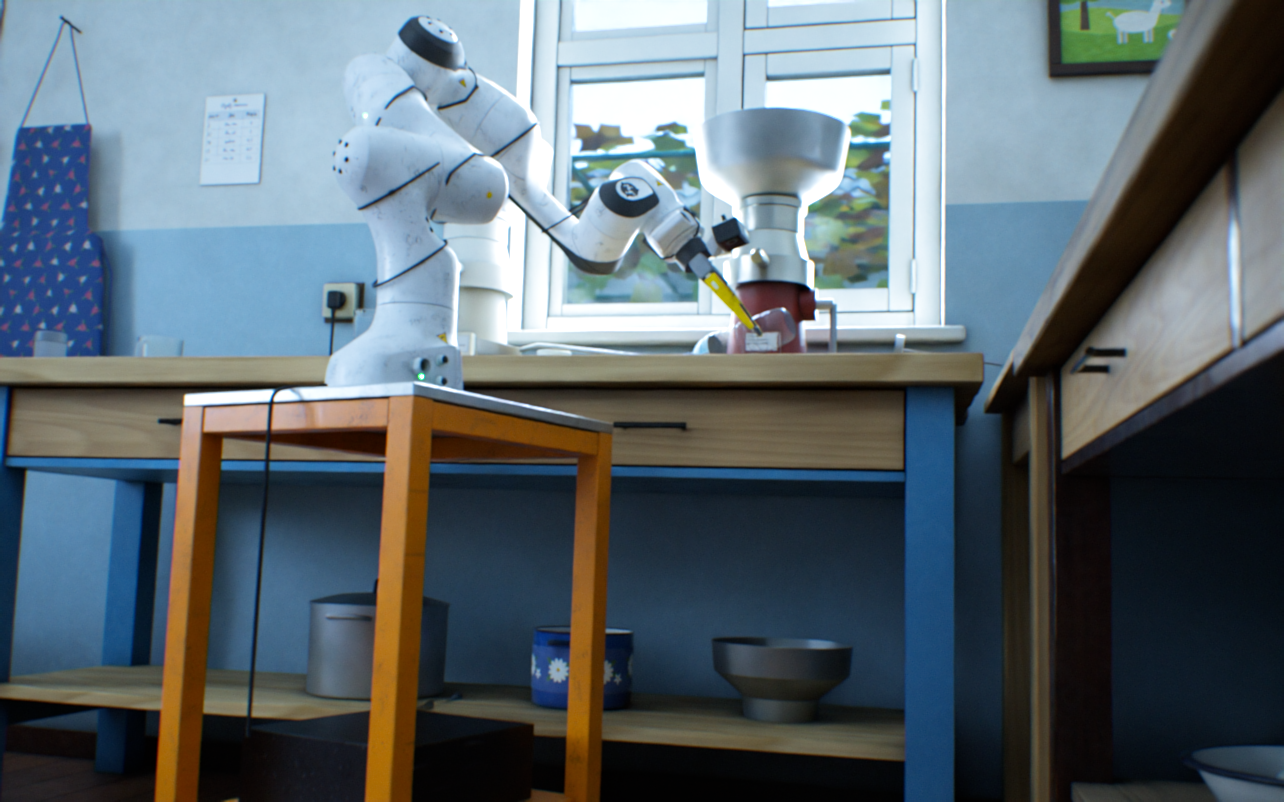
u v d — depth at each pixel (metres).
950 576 1.777
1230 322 0.755
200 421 1.560
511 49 2.649
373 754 1.353
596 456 1.731
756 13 2.639
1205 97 0.675
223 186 2.768
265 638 2.613
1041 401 1.724
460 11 2.688
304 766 1.508
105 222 2.827
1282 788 1.157
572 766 1.692
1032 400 1.731
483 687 2.349
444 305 1.657
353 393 1.432
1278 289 0.654
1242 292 0.727
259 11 2.803
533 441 1.592
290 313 2.692
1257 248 0.695
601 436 1.737
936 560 1.784
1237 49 0.610
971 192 2.391
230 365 2.037
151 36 2.861
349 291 2.634
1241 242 0.729
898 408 1.832
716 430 1.890
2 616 2.166
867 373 1.799
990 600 2.292
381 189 1.627
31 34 2.942
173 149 2.810
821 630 2.355
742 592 2.397
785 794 2.318
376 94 1.762
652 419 1.915
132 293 2.788
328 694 2.110
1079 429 1.410
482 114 1.979
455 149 1.699
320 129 2.730
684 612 2.418
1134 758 2.204
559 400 1.953
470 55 2.669
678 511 2.445
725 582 2.407
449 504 2.556
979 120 2.404
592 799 1.689
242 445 2.069
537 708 2.062
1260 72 0.637
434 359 1.621
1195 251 0.847
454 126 2.008
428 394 1.407
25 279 2.784
